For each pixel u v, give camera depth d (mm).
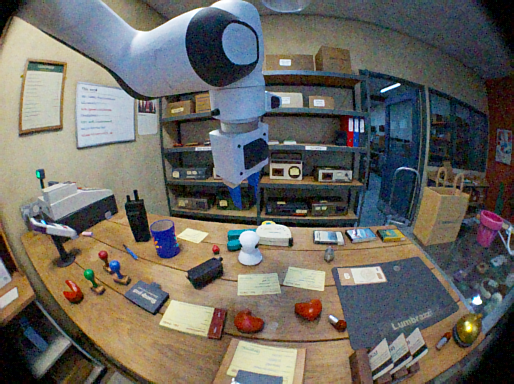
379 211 2760
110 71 144
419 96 1486
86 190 611
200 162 2178
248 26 139
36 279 366
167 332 241
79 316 191
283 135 1923
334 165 1898
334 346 206
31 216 422
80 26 67
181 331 245
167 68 134
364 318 247
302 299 339
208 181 1792
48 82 448
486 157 1180
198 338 241
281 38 1621
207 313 296
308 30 1531
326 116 1773
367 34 1377
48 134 549
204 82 147
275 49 1674
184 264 465
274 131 1929
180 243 571
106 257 365
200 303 332
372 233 544
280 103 303
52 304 412
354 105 1668
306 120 1834
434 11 515
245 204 1932
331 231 598
